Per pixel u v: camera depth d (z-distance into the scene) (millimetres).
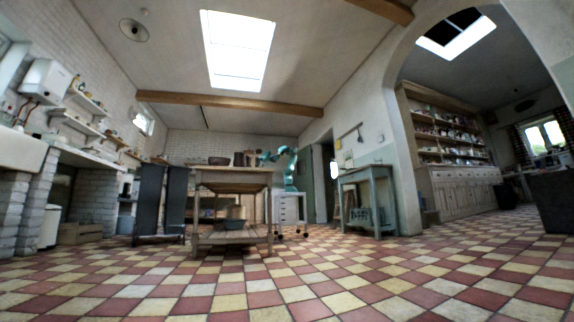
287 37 2211
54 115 1377
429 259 1001
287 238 2268
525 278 537
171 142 4553
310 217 4189
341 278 898
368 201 2435
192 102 3255
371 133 2459
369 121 2508
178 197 1819
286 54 2502
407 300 599
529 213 1888
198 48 2267
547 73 2663
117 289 661
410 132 2911
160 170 1760
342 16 1911
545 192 996
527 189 3154
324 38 2232
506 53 2371
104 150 2218
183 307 596
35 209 918
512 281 546
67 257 952
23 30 998
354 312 568
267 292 769
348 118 3040
